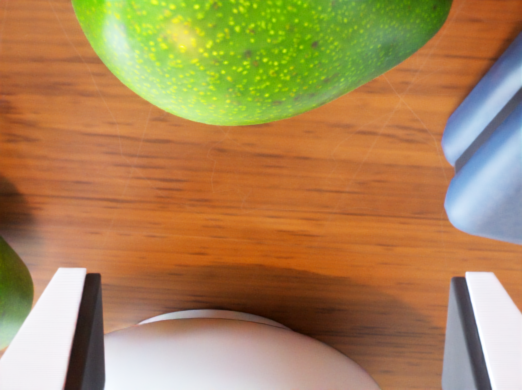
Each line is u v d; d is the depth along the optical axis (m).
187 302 0.499
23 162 0.426
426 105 0.398
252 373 0.452
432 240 0.460
